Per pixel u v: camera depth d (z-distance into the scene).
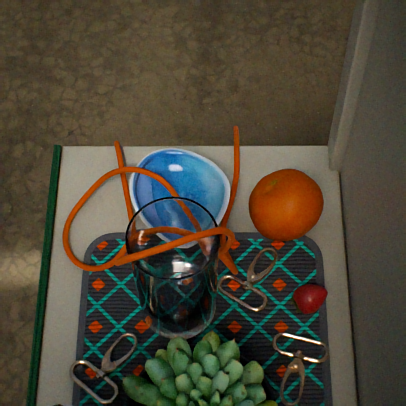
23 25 2.072
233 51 2.022
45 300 0.736
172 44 2.035
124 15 2.083
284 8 2.087
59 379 0.699
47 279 0.745
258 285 0.735
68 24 2.071
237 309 0.724
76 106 1.948
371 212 0.636
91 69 2.001
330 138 0.789
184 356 0.597
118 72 1.995
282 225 0.718
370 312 0.640
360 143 0.684
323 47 2.024
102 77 1.989
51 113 1.940
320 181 0.790
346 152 0.758
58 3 2.106
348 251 0.747
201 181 0.769
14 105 1.953
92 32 2.057
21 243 1.776
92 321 0.721
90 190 0.773
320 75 1.983
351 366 0.701
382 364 0.593
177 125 1.918
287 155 0.804
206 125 1.917
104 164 0.802
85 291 0.734
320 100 1.947
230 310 0.724
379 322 0.605
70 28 2.065
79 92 1.968
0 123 1.928
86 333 0.715
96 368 0.694
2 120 1.932
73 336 0.718
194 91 1.965
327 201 0.779
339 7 2.086
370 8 0.608
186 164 0.773
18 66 2.009
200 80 1.980
